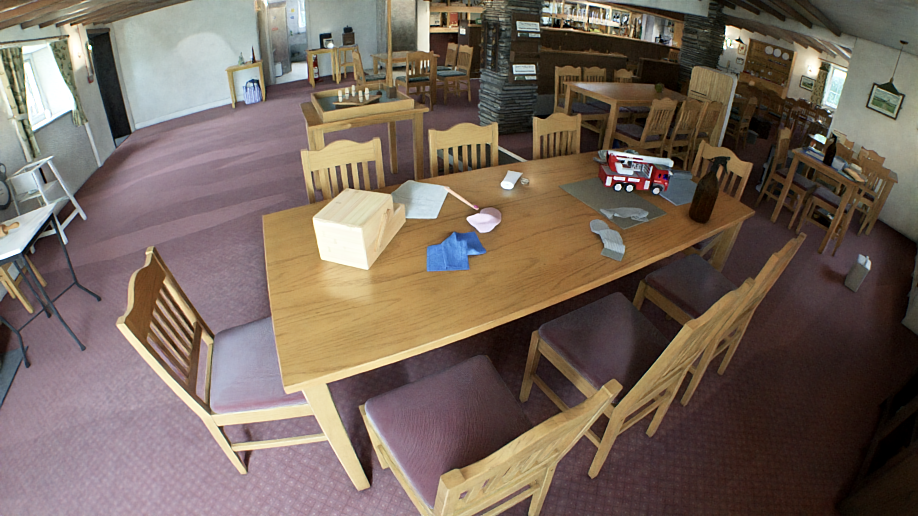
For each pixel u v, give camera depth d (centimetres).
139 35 466.3
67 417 115.9
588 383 114.3
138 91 517.4
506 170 164.1
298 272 104.3
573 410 60.9
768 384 152.4
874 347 161.7
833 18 257.7
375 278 103.5
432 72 514.9
